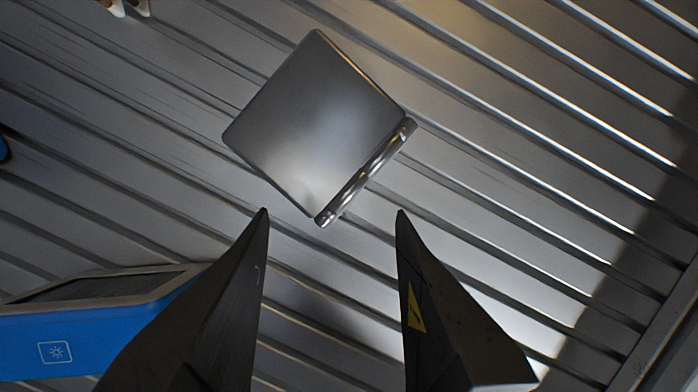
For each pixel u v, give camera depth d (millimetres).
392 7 210
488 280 227
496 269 227
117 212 215
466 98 219
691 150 219
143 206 215
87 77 215
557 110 214
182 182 214
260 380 234
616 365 238
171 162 212
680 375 202
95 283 189
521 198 221
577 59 210
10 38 211
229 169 214
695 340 204
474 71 209
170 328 70
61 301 156
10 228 215
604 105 214
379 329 230
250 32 204
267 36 215
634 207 223
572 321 233
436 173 229
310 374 233
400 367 239
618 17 207
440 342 78
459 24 205
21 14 199
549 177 219
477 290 229
